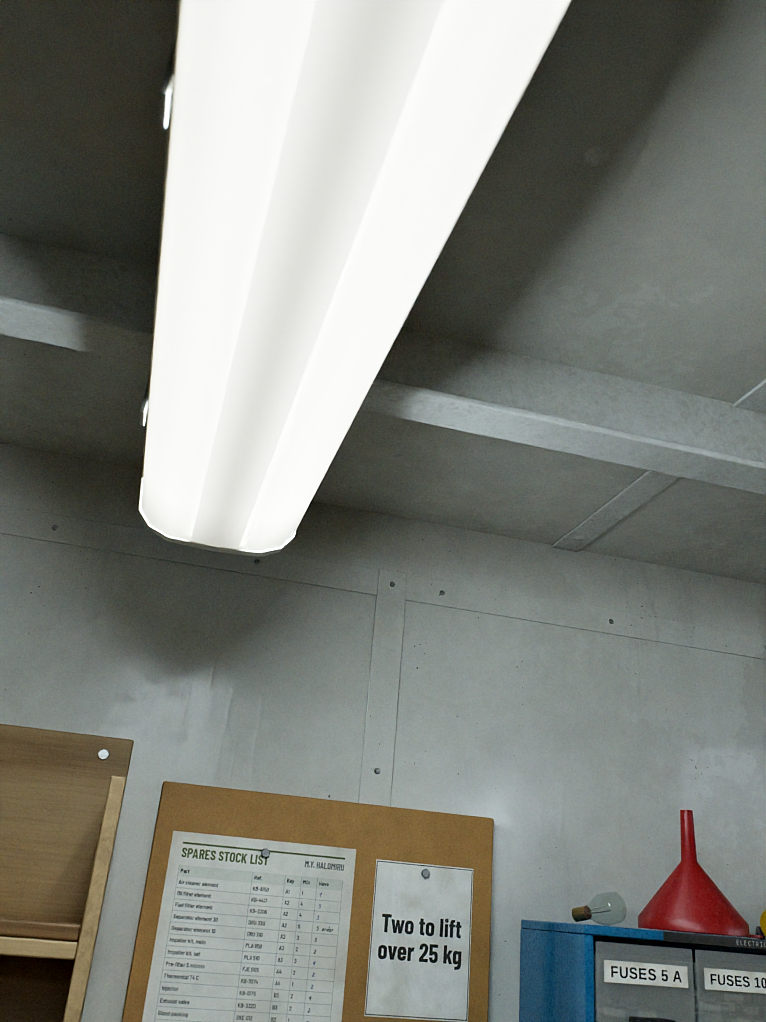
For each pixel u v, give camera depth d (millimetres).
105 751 1012
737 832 1202
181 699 1074
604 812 1163
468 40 340
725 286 753
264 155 400
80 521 1118
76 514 1123
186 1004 947
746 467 869
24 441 1123
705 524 1187
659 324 807
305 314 503
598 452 865
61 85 618
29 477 1125
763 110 592
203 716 1073
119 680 1063
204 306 508
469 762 1139
